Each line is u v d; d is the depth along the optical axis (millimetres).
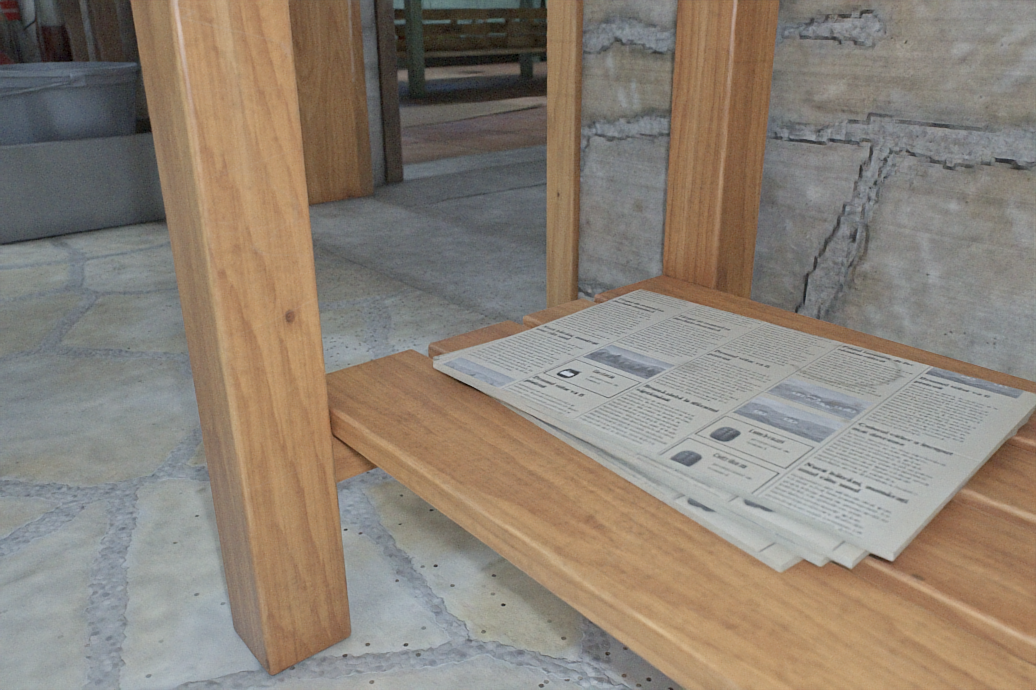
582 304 691
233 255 442
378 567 644
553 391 496
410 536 681
